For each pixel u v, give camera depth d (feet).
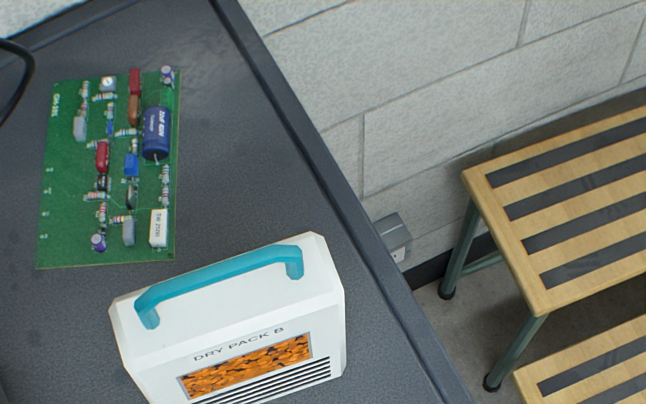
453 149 4.184
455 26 3.291
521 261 3.990
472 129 4.092
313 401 1.980
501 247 4.015
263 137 2.135
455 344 5.464
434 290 5.547
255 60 2.189
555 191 4.069
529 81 3.924
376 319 2.022
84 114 2.138
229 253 2.064
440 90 3.662
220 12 2.236
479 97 3.858
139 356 1.575
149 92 2.164
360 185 4.080
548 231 4.021
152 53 2.200
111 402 1.983
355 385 1.987
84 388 1.992
